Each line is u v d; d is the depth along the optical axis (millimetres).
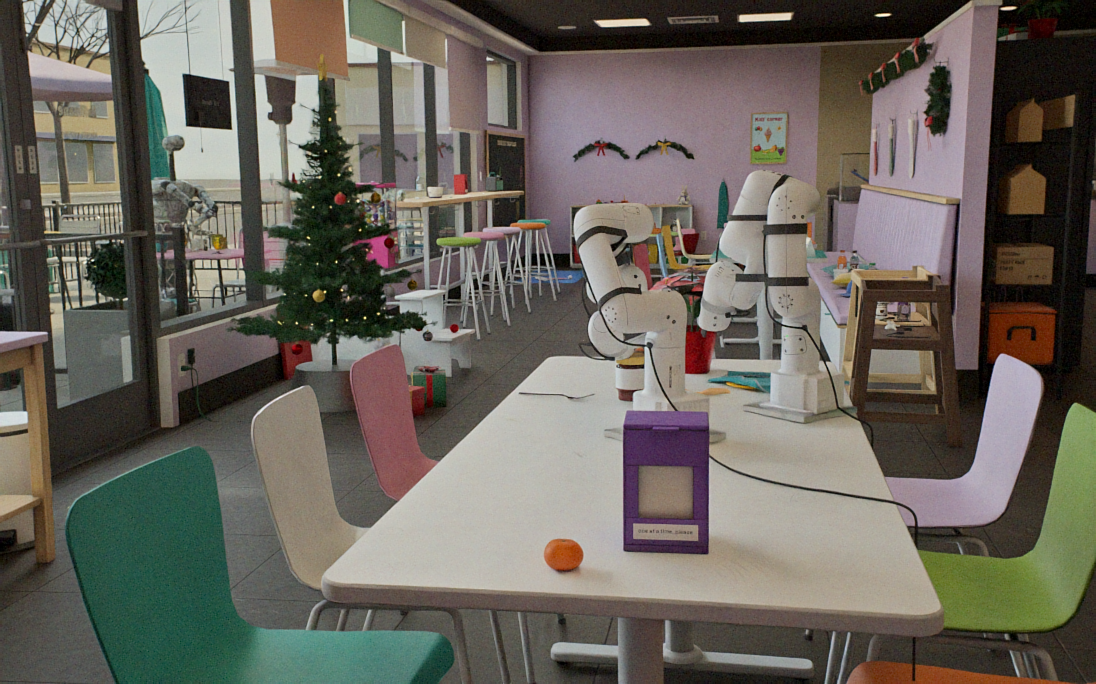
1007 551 4031
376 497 4714
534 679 2981
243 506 4619
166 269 8801
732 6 12572
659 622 1873
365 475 5054
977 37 6332
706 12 13014
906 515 2898
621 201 15389
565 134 15531
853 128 14925
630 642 1869
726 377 2922
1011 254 6561
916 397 5968
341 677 2004
